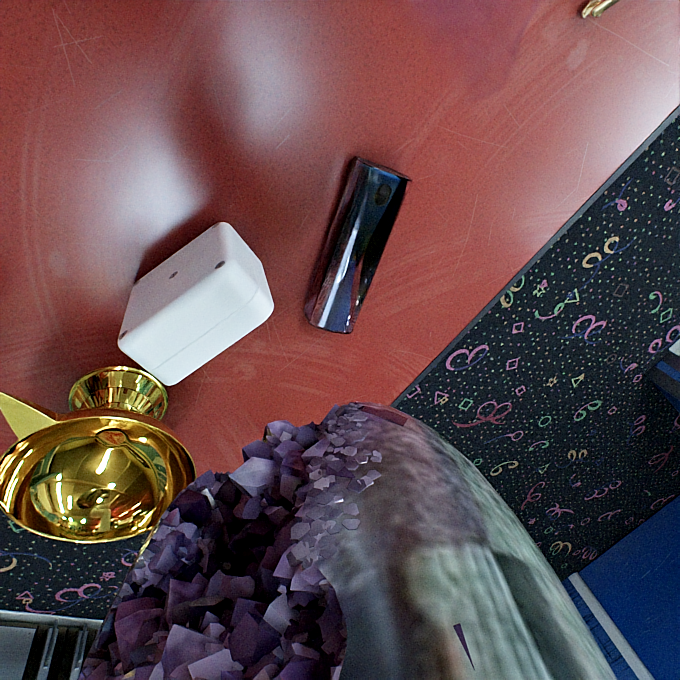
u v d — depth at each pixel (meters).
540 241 0.300
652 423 1.908
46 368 0.250
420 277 0.288
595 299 1.406
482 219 0.278
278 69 0.205
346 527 0.052
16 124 0.189
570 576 2.547
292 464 0.071
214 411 0.299
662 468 2.160
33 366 0.248
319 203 0.244
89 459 0.249
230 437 0.315
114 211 0.218
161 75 0.194
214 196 0.227
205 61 0.196
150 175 0.214
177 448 0.246
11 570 1.323
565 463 1.882
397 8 0.205
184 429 0.300
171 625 0.058
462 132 0.245
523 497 1.934
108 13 0.179
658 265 1.404
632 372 1.670
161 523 0.081
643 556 2.356
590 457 1.914
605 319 1.469
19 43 0.176
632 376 1.683
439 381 1.405
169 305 0.185
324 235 0.254
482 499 0.066
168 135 0.207
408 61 0.219
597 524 2.290
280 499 0.068
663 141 1.163
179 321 0.187
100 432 0.245
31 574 1.354
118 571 1.457
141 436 0.251
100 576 1.445
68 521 0.240
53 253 0.220
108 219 0.219
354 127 0.228
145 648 0.055
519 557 0.056
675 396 1.583
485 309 0.318
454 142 0.247
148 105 0.199
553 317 1.396
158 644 0.054
